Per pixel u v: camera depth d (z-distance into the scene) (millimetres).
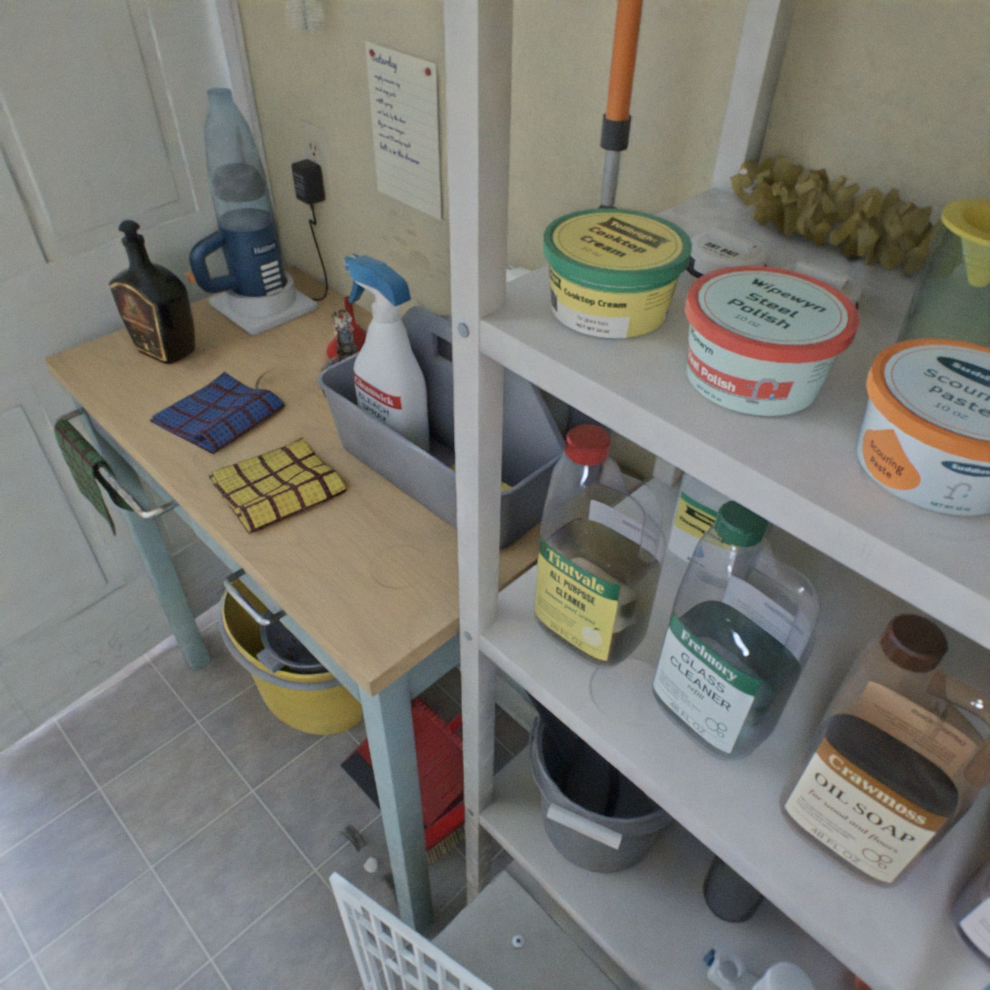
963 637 854
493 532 756
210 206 1498
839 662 826
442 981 422
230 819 1625
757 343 461
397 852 1232
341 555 1004
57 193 1283
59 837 1591
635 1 729
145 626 1865
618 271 523
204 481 1100
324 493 1062
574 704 783
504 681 1784
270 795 1664
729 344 469
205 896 1515
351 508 1067
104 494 1611
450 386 1076
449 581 976
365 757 1727
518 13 906
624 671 813
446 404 1104
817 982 983
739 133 730
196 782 1682
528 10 895
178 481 1099
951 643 847
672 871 1078
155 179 1396
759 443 483
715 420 499
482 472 690
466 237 547
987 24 603
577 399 548
